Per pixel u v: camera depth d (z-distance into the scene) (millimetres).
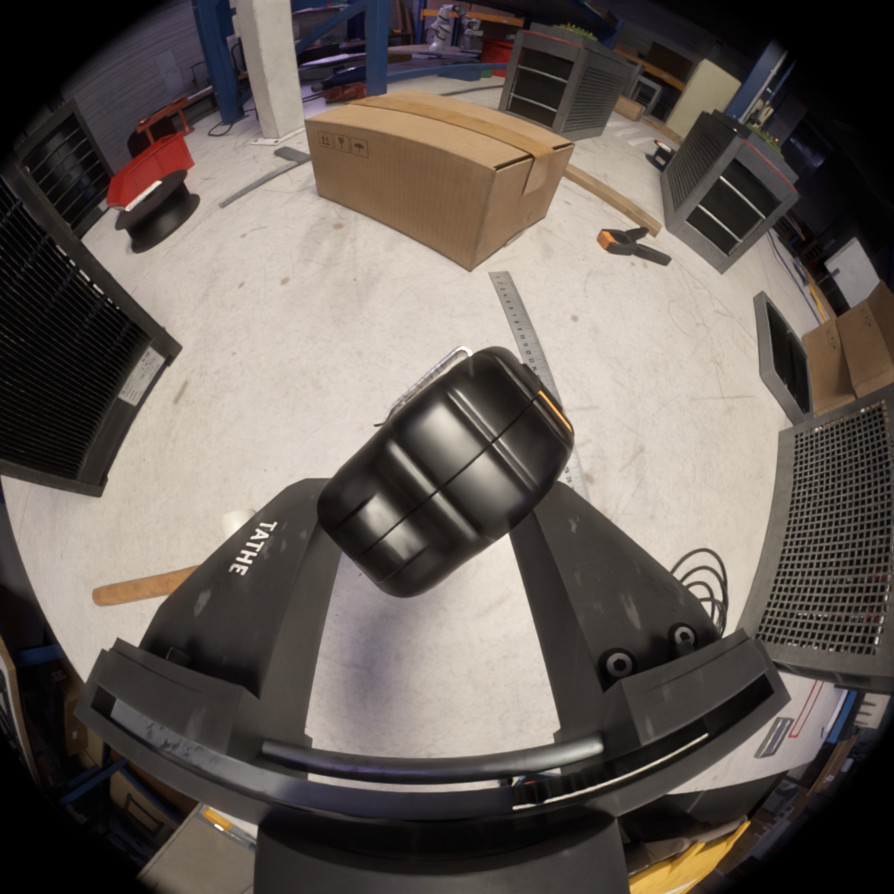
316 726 221
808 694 230
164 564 242
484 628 264
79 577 210
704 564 295
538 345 334
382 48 263
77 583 206
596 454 312
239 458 279
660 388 343
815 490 250
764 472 338
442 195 268
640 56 1024
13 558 332
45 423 140
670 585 59
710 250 419
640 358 350
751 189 237
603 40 589
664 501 308
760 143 141
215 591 55
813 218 2032
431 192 272
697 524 306
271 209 365
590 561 69
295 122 422
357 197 338
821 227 1982
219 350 303
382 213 344
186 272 327
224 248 341
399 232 362
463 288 345
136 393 257
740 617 279
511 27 1502
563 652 58
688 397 346
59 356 134
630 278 387
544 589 74
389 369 313
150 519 251
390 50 1443
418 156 233
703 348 374
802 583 210
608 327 355
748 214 287
